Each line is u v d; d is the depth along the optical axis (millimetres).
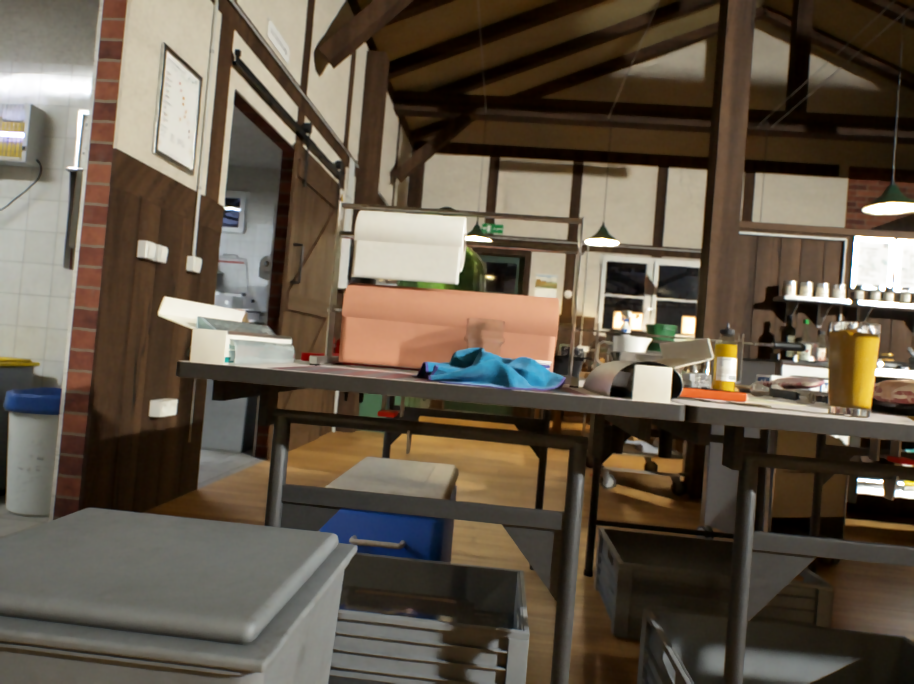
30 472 2530
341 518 1822
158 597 637
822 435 2328
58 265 2983
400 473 2089
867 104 8380
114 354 2436
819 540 1049
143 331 2615
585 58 8008
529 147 8695
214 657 575
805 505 2699
